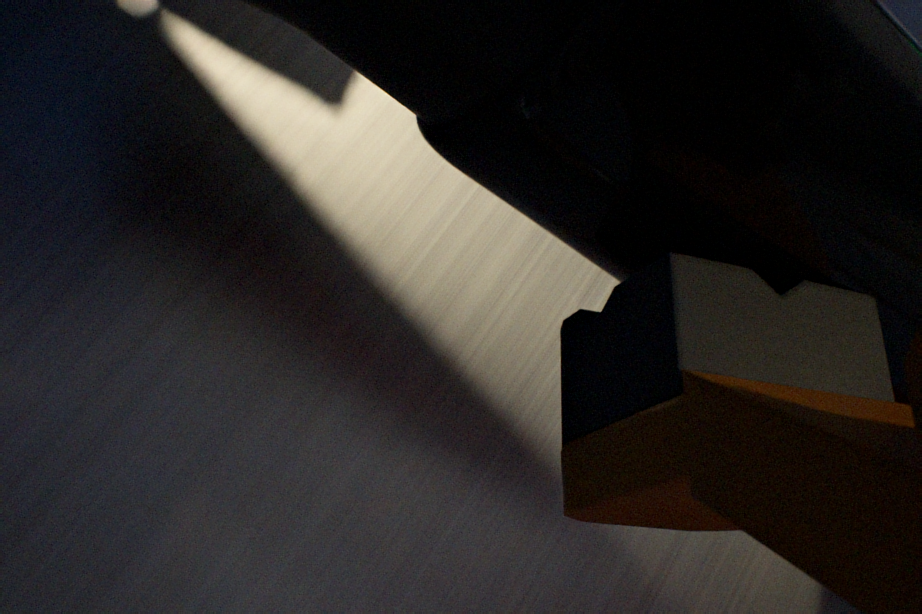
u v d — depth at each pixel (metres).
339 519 0.115
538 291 0.134
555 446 0.141
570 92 0.057
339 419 0.113
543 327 0.136
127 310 0.094
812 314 0.065
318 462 0.112
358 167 0.111
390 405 0.118
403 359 0.119
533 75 0.057
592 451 0.066
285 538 0.110
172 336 0.097
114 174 0.091
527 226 0.131
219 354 0.101
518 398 0.134
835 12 0.061
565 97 0.058
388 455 0.119
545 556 0.142
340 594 0.116
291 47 0.103
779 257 0.065
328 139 0.107
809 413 0.050
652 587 0.163
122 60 0.091
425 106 0.064
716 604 0.178
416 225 0.118
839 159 0.062
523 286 0.132
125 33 0.090
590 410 0.067
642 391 0.061
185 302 0.098
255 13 0.099
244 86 0.099
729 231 0.064
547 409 0.138
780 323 0.063
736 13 0.057
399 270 0.117
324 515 0.113
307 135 0.105
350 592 0.117
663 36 0.056
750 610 0.187
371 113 0.111
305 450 0.110
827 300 0.066
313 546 0.113
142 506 0.097
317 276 0.109
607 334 0.066
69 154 0.088
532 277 0.133
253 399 0.105
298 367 0.108
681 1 0.055
